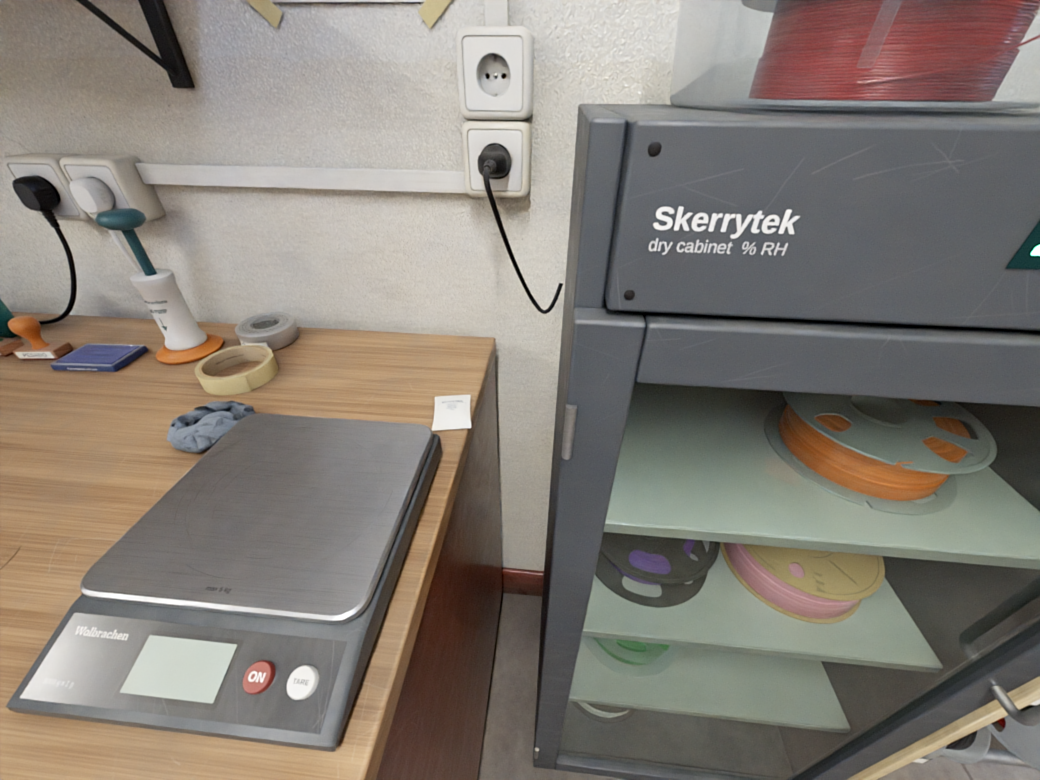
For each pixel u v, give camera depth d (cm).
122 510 38.4
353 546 30.5
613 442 30.9
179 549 30.2
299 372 57.4
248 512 32.9
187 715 24.4
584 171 23.6
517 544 106.2
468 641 59.1
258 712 24.4
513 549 107.6
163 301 55.6
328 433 40.5
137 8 49.4
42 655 26.4
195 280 70.1
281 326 62.4
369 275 66.5
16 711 25.3
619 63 48.1
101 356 58.3
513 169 51.4
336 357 60.7
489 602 82.0
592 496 34.7
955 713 52.1
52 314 71.4
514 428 82.9
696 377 26.9
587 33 46.8
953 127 18.7
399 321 71.0
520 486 93.0
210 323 69.2
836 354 25.1
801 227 21.7
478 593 66.1
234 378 52.0
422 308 69.1
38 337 58.6
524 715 95.2
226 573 28.7
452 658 48.3
